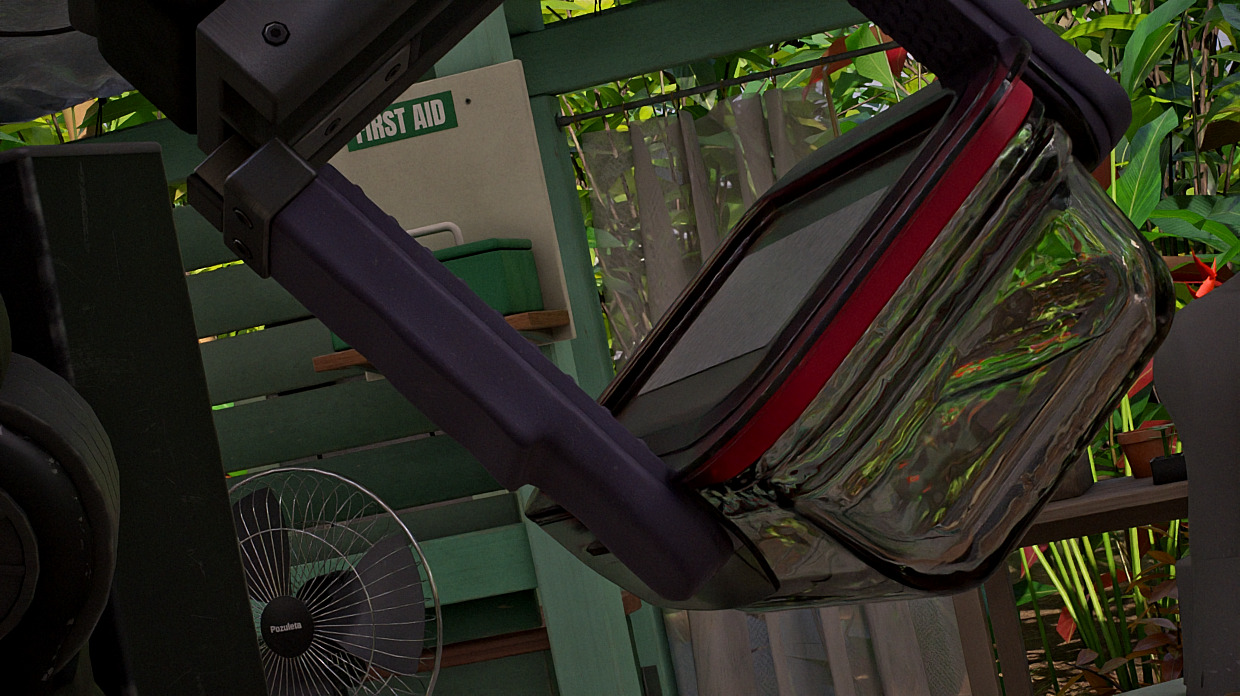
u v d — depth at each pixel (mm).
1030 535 5387
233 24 464
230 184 463
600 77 5839
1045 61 496
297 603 3375
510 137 3585
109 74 6045
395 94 510
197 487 1174
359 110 499
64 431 880
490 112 3591
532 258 3550
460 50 3619
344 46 467
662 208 5896
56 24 5554
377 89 499
